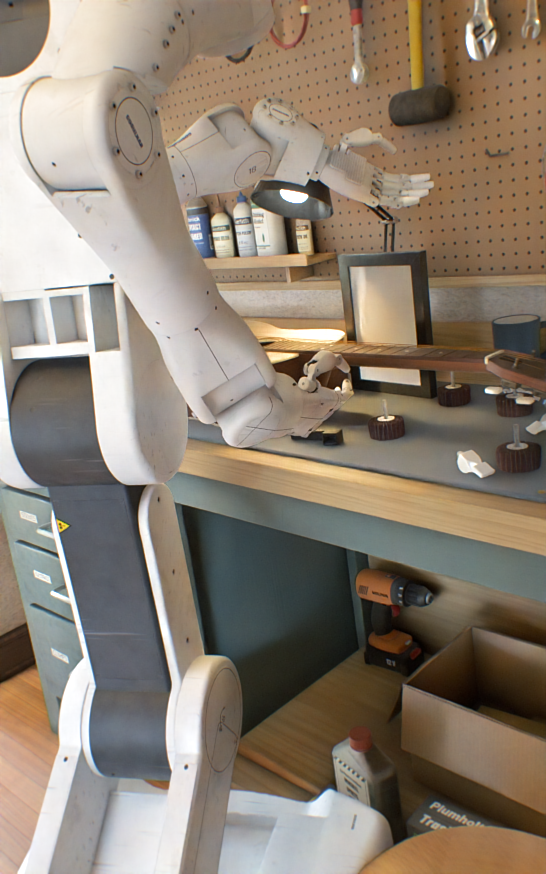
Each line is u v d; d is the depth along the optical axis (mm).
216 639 1788
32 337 1030
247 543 1821
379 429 1271
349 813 1286
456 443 1221
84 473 985
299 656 1980
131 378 935
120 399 934
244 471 1311
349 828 1259
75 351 967
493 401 1390
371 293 1494
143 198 716
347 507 1175
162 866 1014
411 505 1091
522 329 1499
